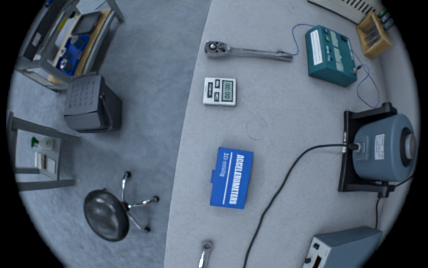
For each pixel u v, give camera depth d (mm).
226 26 513
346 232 372
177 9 1575
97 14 1314
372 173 324
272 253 396
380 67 512
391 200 382
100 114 1004
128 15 1570
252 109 467
